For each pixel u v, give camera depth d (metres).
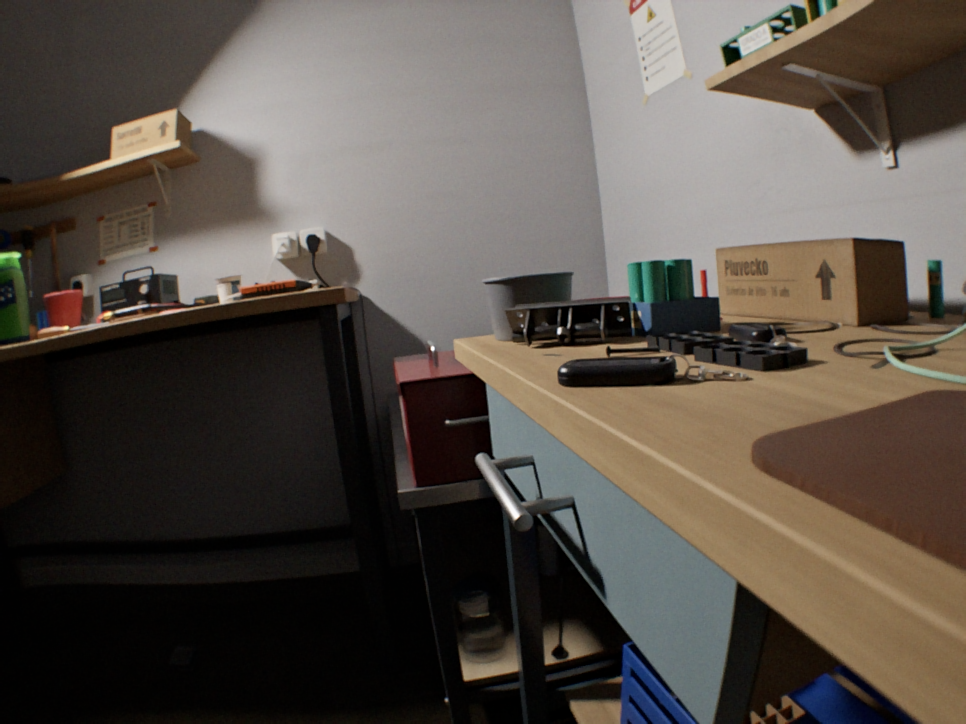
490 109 1.526
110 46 1.234
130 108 1.285
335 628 1.309
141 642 1.151
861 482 0.122
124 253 1.358
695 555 0.200
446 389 0.767
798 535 0.113
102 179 1.219
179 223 1.389
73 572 1.424
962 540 0.082
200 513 1.513
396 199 1.512
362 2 1.392
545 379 0.351
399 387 0.751
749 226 0.957
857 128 0.620
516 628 0.727
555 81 1.550
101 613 1.266
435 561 0.815
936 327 0.420
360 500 1.037
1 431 1.031
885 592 0.082
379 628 1.082
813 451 0.152
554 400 0.297
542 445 0.410
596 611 1.083
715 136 0.998
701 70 0.979
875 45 0.438
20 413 1.116
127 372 1.411
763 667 0.185
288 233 1.424
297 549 1.591
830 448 0.151
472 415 0.779
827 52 0.468
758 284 0.618
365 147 1.472
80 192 1.259
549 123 1.566
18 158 1.224
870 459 0.136
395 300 1.552
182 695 0.962
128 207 1.341
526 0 1.490
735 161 0.954
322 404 1.550
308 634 1.278
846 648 0.091
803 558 0.109
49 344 0.832
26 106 1.209
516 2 1.485
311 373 1.532
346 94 1.436
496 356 0.486
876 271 0.466
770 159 0.850
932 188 0.519
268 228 1.450
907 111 0.526
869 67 0.493
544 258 1.621
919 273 0.570
